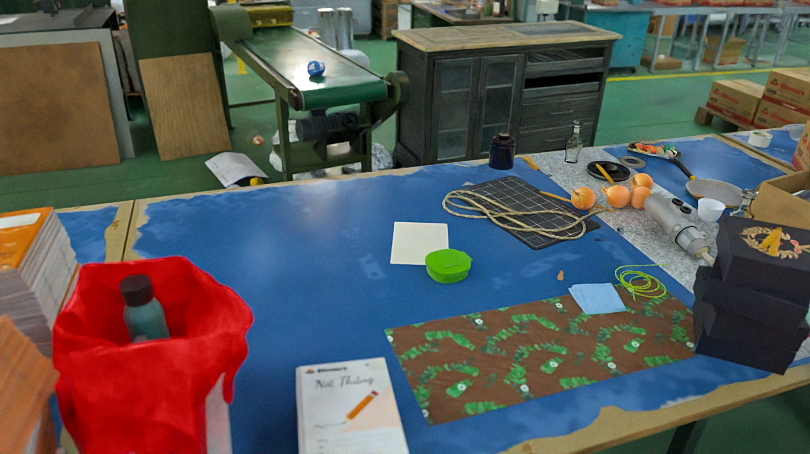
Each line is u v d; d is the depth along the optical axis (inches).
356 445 36.23
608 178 81.94
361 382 41.10
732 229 48.78
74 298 36.30
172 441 33.24
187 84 159.87
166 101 157.69
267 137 175.78
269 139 174.33
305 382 40.81
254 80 231.51
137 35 151.12
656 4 251.95
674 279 61.04
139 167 154.54
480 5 198.90
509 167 85.27
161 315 39.99
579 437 42.53
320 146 127.88
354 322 53.76
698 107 197.11
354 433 37.06
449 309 55.79
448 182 81.15
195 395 33.04
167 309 43.33
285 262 62.39
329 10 218.47
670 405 45.34
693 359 50.09
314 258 63.22
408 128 144.22
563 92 144.28
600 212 74.15
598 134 184.68
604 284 59.32
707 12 251.16
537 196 77.65
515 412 44.54
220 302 40.26
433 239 67.31
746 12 258.00
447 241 66.98
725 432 79.39
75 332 38.55
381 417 38.35
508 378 47.72
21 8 263.69
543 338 52.25
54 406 43.73
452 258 60.61
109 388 32.03
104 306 40.90
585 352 50.68
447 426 43.21
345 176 82.29
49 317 41.53
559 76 155.68
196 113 161.47
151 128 168.73
